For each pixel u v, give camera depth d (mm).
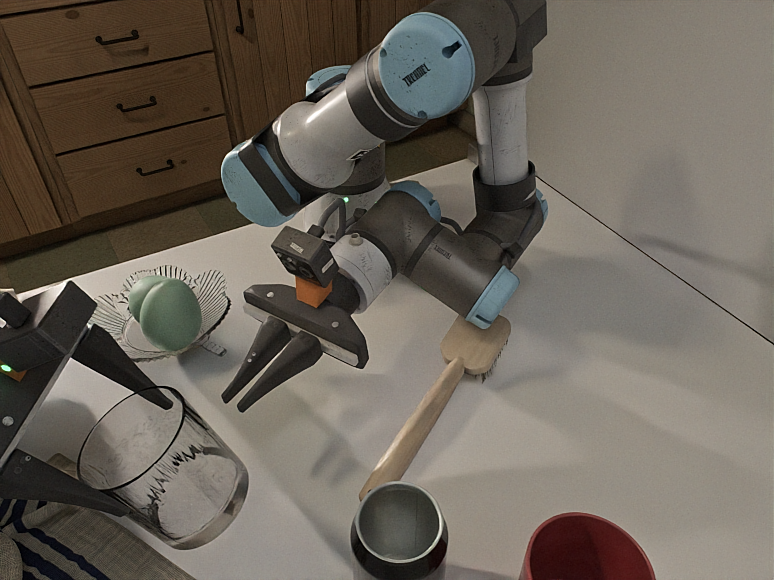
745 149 654
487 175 643
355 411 636
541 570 495
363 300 582
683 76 689
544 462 591
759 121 632
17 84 1758
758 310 702
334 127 577
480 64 485
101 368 471
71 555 530
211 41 1932
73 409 643
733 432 614
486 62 493
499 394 650
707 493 567
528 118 933
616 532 442
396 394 652
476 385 659
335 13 2083
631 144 780
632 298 756
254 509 559
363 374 672
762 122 630
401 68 486
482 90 584
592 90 808
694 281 764
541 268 799
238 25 1946
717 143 679
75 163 1932
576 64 817
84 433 621
